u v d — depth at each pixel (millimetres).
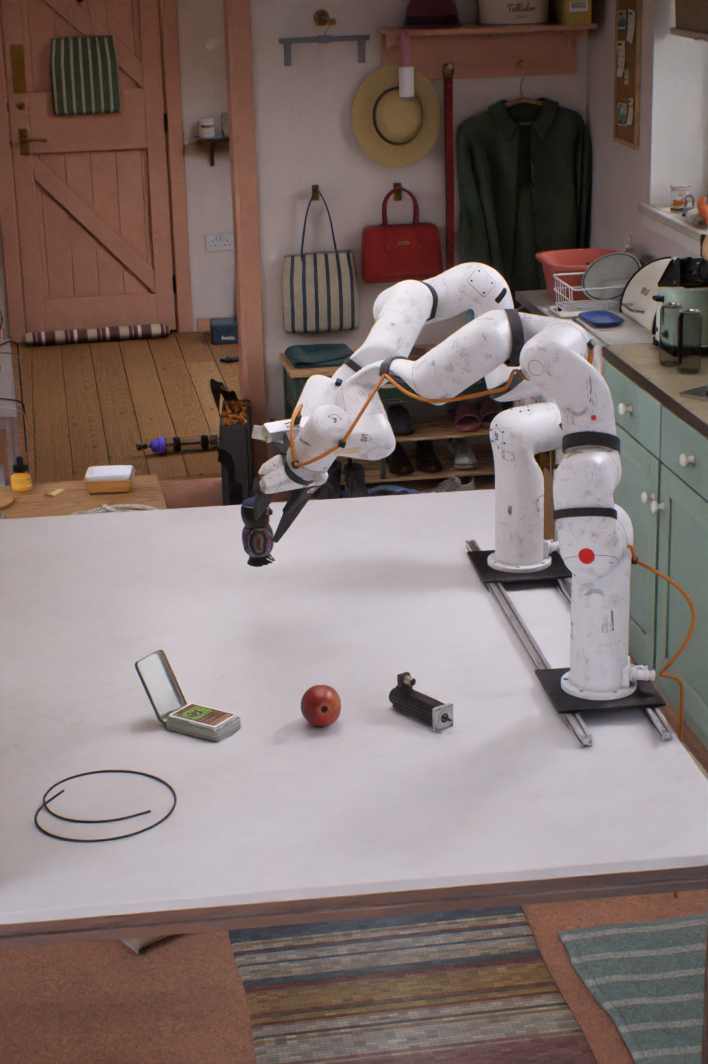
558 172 7444
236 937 4292
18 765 3070
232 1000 4055
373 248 7390
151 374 9428
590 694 3190
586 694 3192
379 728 3170
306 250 7461
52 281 10151
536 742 3103
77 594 3821
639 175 6868
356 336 7598
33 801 2945
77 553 4062
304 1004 4025
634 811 2862
